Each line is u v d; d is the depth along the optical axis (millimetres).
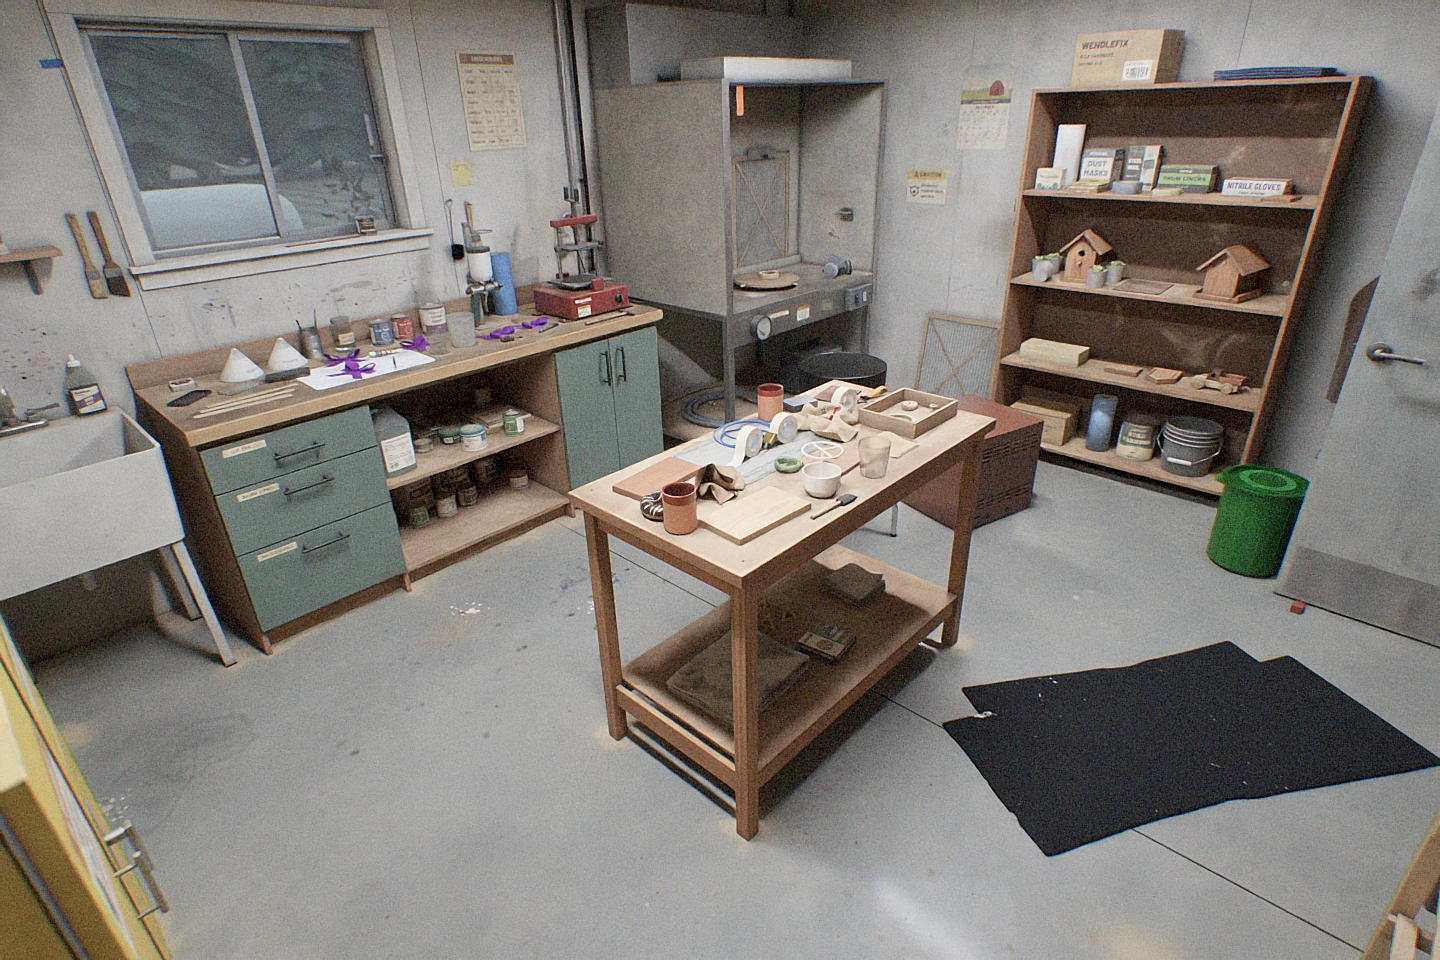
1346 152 3048
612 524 1938
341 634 2934
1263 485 3002
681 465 2126
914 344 4810
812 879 1950
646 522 1878
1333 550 2804
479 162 3512
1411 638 2731
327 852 2063
